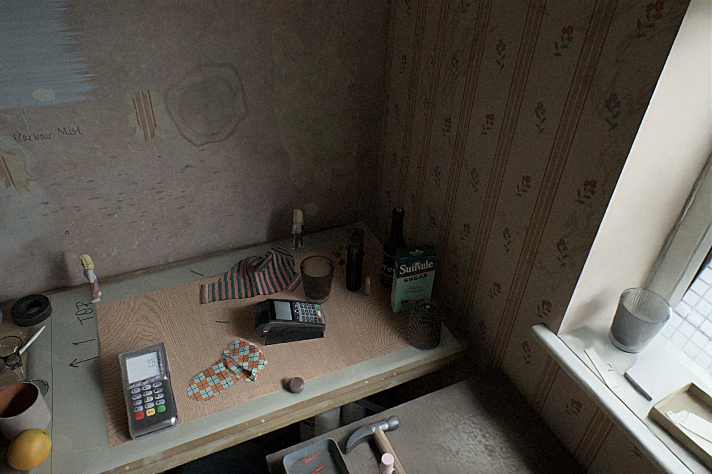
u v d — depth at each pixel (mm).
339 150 1459
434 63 1161
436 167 1249
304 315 1207
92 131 1156
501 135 1007
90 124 1146
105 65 1093
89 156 1184
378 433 1007
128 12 1057
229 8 1131
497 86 987
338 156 1469
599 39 763
